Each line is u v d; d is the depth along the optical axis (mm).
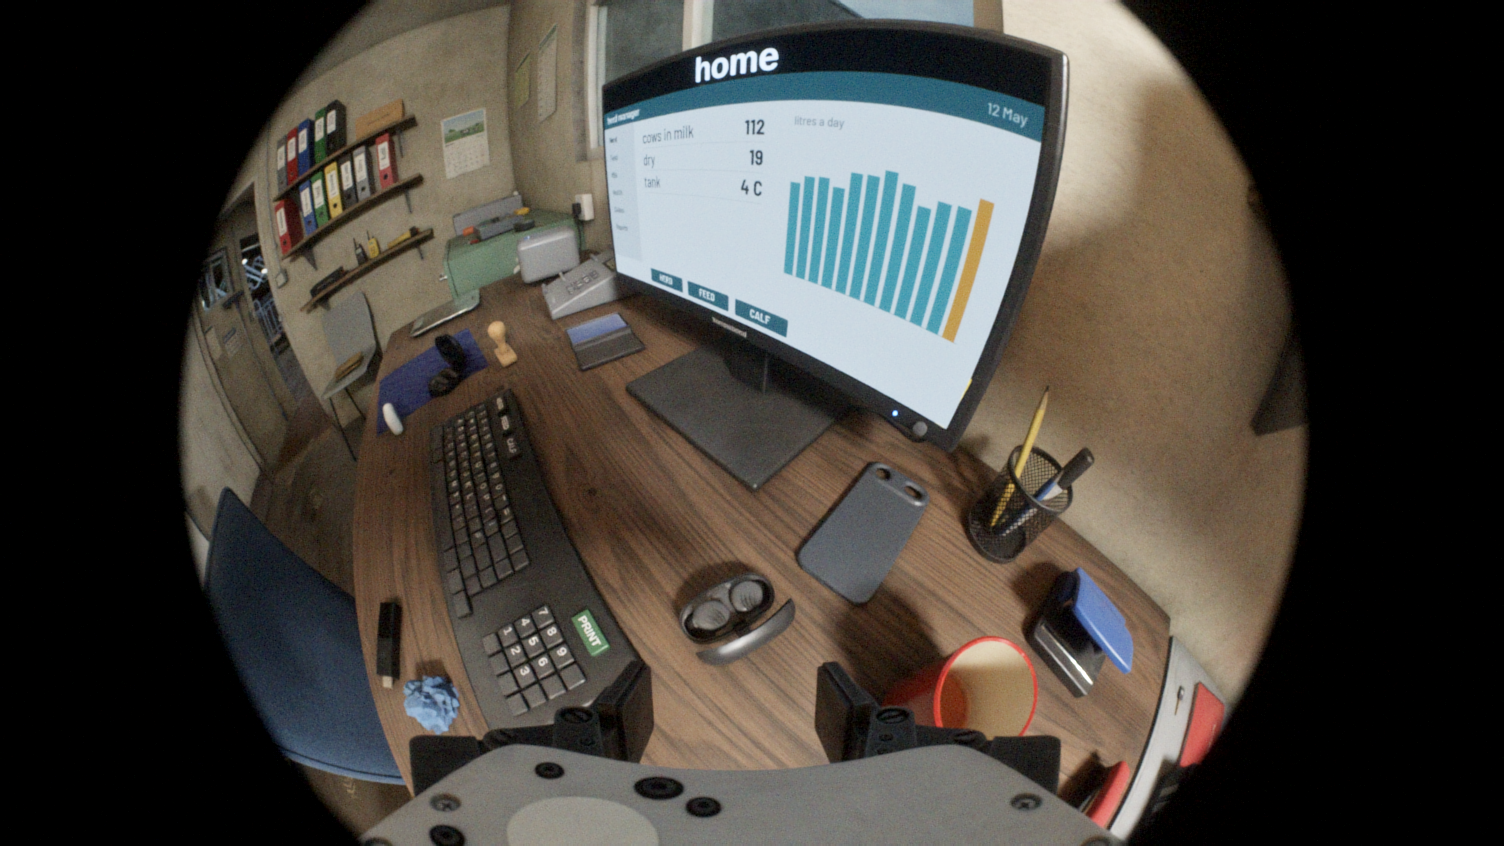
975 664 180
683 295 410
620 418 434
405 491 319
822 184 222
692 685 221
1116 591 232
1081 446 279
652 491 355
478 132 1200
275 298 583
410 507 304
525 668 195
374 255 1067
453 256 797
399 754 100
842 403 446
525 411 439
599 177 799
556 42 594
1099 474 266
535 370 512
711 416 420
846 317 273
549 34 591
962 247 179
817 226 246
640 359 533
